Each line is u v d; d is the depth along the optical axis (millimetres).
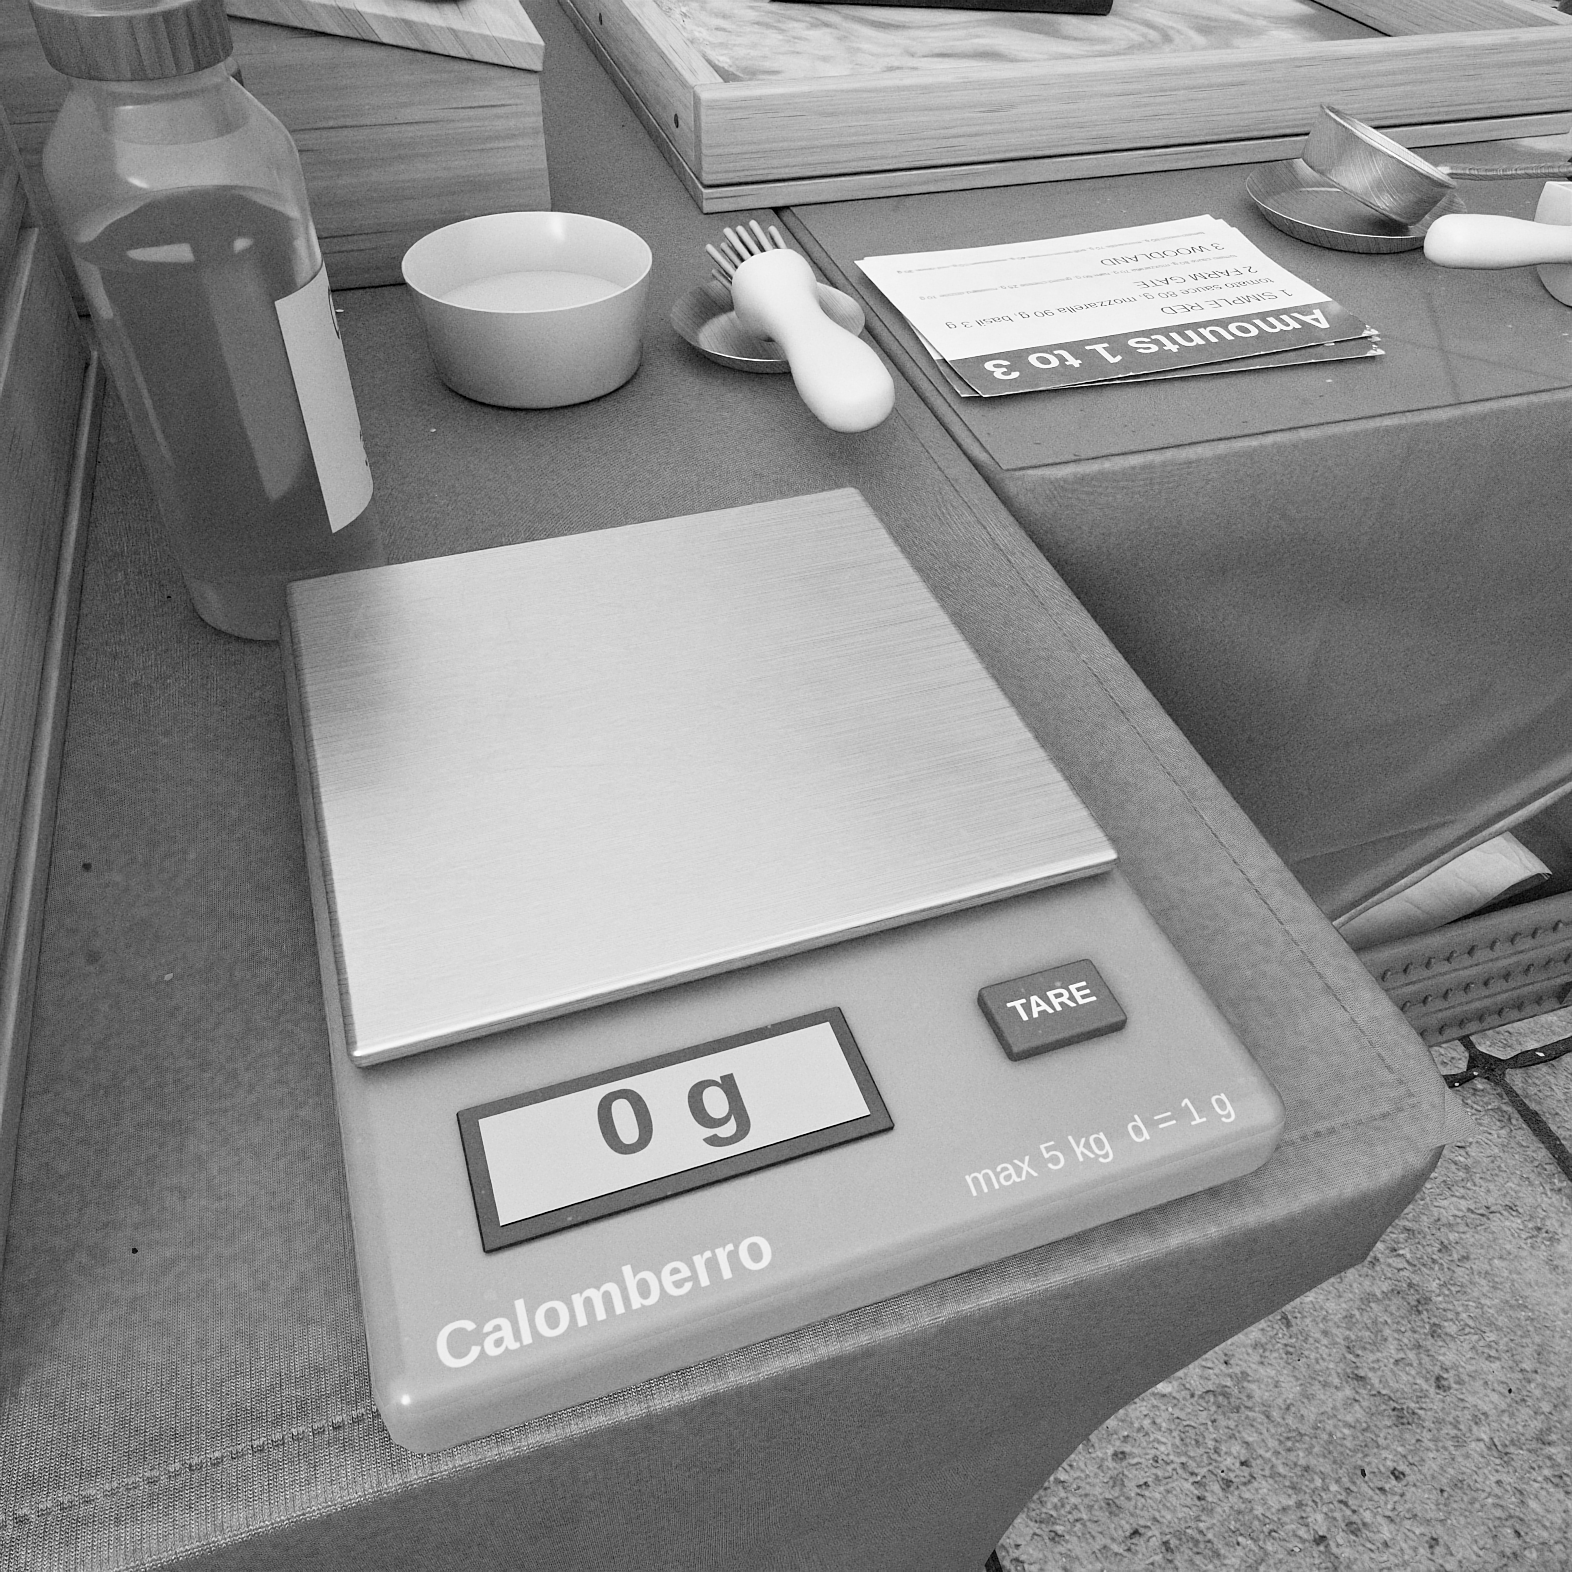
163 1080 310
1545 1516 941
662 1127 267
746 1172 261
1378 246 672
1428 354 602
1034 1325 288
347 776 329
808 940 297
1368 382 581
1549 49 785
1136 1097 278
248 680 415
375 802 322
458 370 534
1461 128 803
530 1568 302
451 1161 263
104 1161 294
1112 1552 916
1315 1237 305
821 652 369
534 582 390
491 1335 238
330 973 298
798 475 511
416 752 336
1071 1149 268
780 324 533
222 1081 310
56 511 440
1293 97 756
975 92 698
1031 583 464
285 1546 248
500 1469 255
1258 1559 916
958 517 493
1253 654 643
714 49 866
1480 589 660
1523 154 801
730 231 583
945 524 489
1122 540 558
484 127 591
